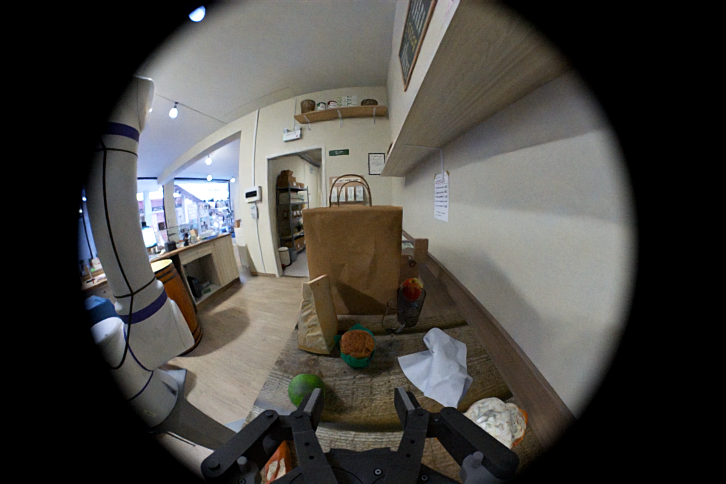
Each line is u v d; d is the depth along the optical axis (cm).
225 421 35.3
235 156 365.2
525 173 17.8
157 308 14.9
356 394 20.9
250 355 98.7
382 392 21.0
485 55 7.3
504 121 18.8
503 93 13.0
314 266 42.1
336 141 197.5
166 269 69.2
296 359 28.3
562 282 10.7
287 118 188.1
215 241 178.6
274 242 250.1
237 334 118.9
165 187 265.4
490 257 32.3
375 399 19.6
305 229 39.7
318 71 126.2
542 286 14.9
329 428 13.8
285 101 178.5
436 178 65.4
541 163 13.3
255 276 258.9
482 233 35.9
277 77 119.5
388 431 13.2
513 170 21.0
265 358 100.1
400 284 60.2
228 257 207.3
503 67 7.6
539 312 14.5
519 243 21.9
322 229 39.4
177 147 164.2
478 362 22.4
